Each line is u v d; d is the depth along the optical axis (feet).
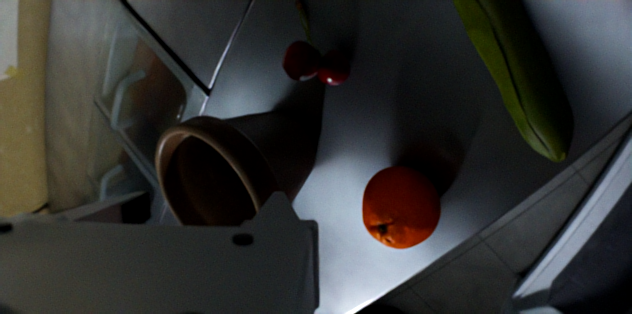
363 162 1.095
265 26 1.084
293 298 0.270
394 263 1.181
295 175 1.039
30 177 2.622
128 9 1.373
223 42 1.190
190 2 1.197
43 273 0.287
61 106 2.072
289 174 1.010
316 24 0.998
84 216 0.543
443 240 1.055
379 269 1.224
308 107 1.119
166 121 1.721
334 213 1.228
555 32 0.709
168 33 1.309
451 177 0.970
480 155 0.906
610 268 2.790
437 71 0.883
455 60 0.850
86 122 1.941
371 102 1.008
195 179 1.134
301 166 1.068
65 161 2.362
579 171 3.442
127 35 1.539
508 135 0.850
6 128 2.085
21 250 0.332
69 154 2.268
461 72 0.854
